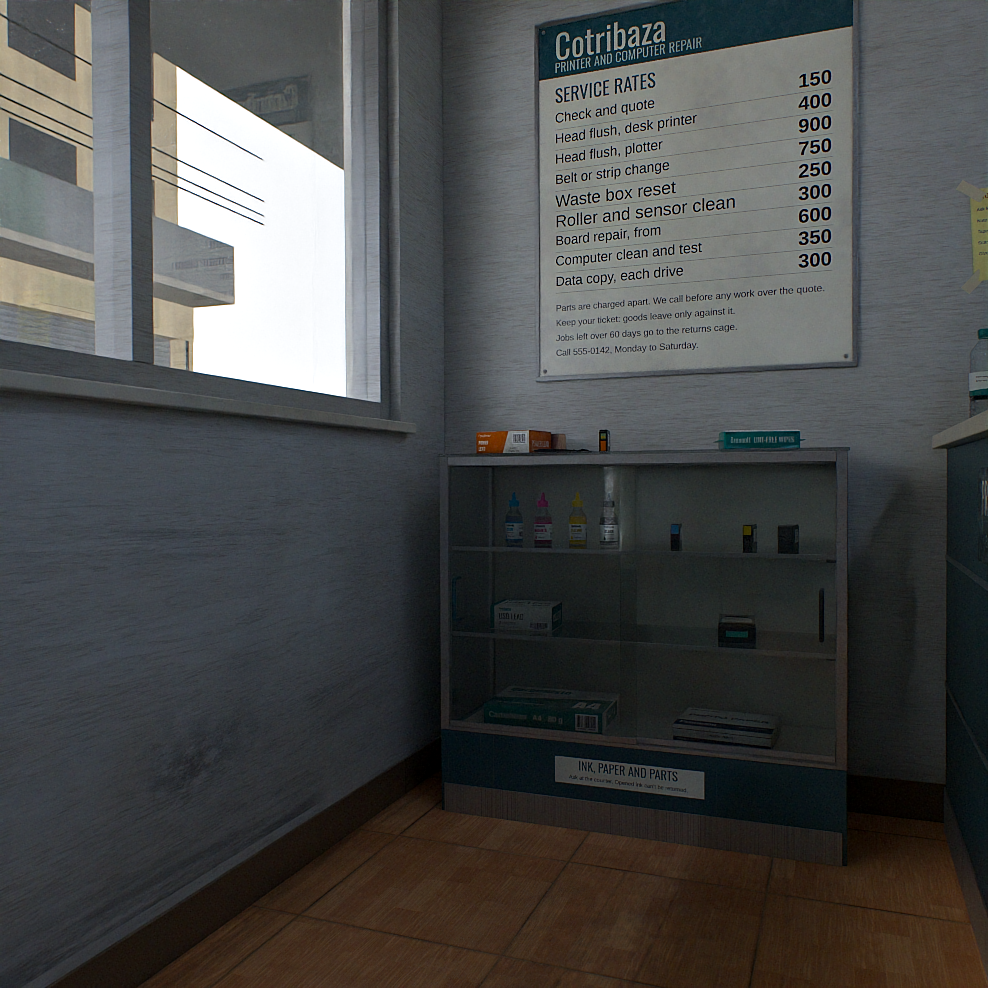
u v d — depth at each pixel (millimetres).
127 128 1465
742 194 2238
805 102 2181
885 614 2141
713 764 1956
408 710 2341
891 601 2136
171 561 1511
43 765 1269
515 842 1997
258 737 1738
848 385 2162
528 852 1942
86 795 1342
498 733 2137
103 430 1372
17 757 1229
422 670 2419
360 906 1699
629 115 2337
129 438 1422
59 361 1331
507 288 2473
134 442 1432
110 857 1386
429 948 1545
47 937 1276
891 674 2138
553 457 2076
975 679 1599
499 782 2138
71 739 1315
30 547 1248
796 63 2187
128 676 1420
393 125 2291
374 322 2264
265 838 1759
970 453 1664
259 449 1740
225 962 1503
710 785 1959
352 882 1801
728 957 1511
